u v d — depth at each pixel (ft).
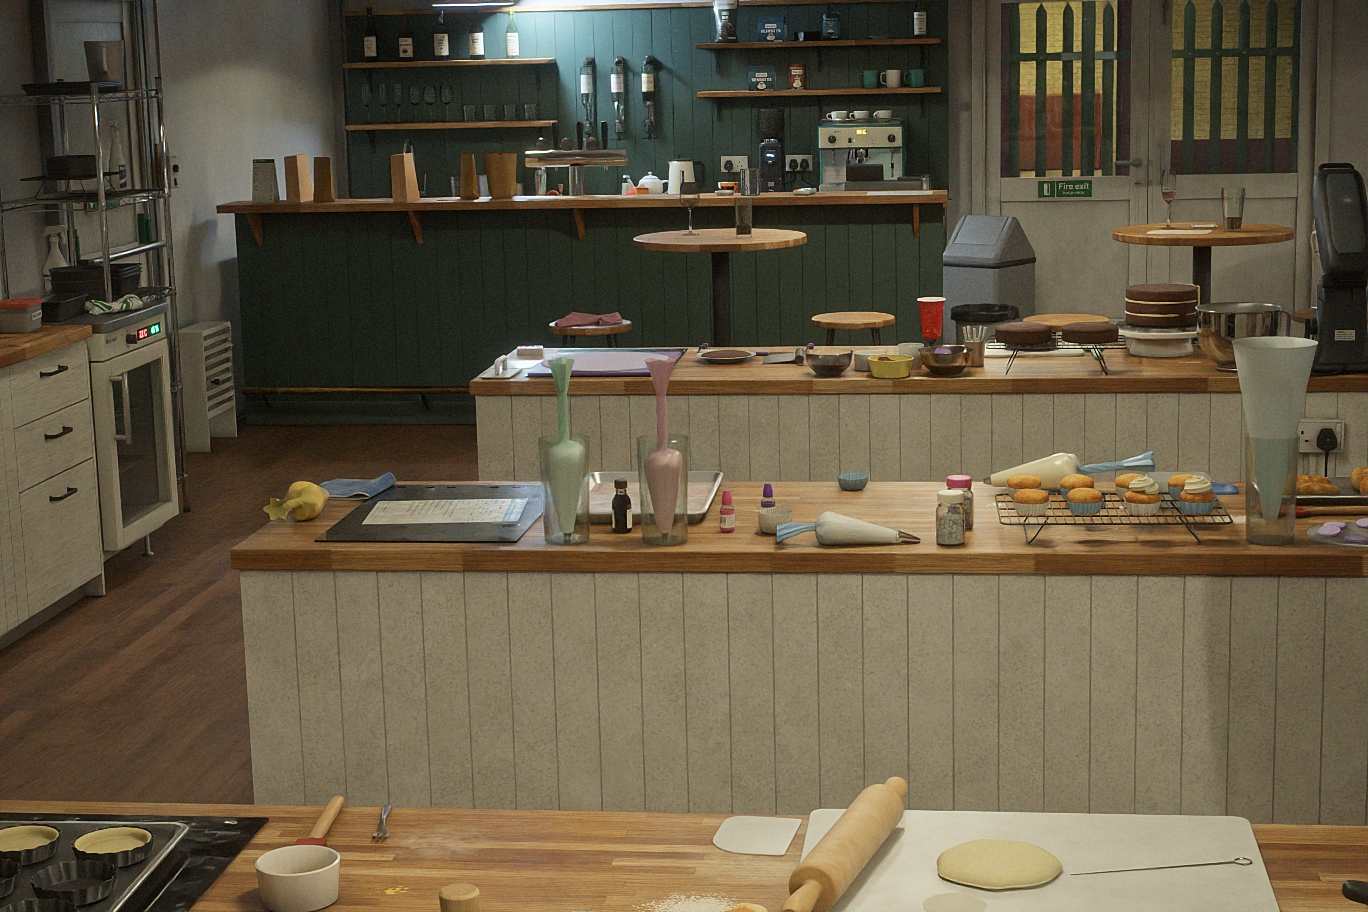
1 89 27.954
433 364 35.564
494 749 13.647
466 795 13.724
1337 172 19.391
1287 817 13.127
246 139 37.317
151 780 18.806
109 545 25.247
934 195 33.486
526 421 20.015
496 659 13.539
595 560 13.308
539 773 13.640
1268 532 13.353
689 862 8.279
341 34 42.131
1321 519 13.664
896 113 40.809
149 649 22.880
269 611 13.659
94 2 30.631
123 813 8.955
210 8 35.502
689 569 13.248
